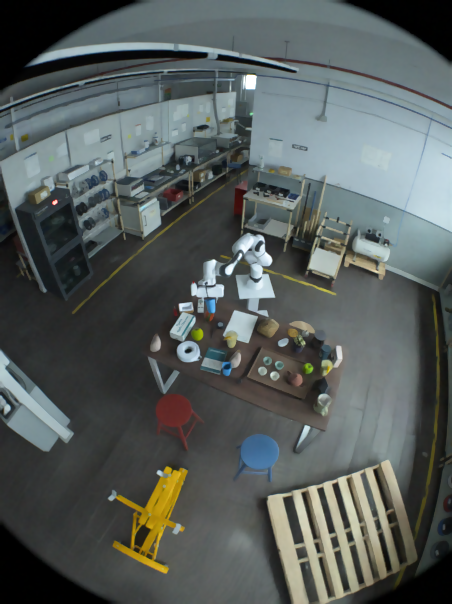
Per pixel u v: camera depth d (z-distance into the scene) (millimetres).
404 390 2838
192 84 7643
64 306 3414
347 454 2351
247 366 2152
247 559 1650
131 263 4082
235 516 1938
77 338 3081
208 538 1776
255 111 3572
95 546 1543
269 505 2000
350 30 308
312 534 1811
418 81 1317
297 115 3384
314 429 1931
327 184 3939
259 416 2625
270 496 1982
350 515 1825
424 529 1676
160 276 3909
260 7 312
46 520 1584
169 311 3477
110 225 4388
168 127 4680
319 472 2235
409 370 3028
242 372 2113
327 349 2154
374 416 2628
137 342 3125
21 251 3197
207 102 5376
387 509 1911
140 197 4019
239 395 1980
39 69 275
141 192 4153
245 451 1962
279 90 3202
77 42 443
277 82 3120
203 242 4520
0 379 1391
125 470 2129
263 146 3935
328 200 4107
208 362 2146
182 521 1867
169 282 3834
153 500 1608
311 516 1923
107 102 5712
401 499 1870
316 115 3273
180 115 4816
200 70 2833
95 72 2776
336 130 3309
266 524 1892
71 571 1276
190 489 2085
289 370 2140
